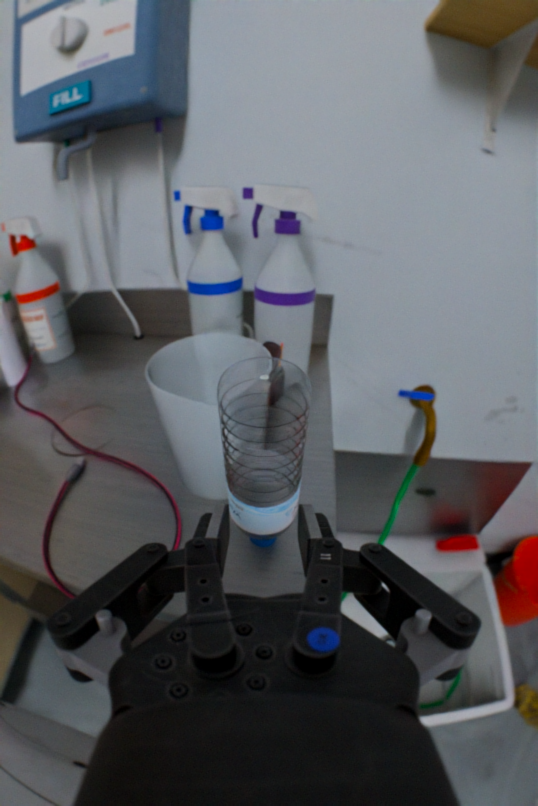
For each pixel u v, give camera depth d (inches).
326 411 17.42
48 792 2.46
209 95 14.20
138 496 12.60
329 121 14.74
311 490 13.19
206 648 2.57
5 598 25.17
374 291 21.11
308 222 18.86
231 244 20.29
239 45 11.93
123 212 19.27
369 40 10.89
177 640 2.95
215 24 10.90
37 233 16.43
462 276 19.36
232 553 10.83
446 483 31.77
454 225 17.40
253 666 2.68
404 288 20.64
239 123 15.31
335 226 18.80
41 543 10.32
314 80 13.17
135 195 18.50
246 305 22.33
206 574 3.88
